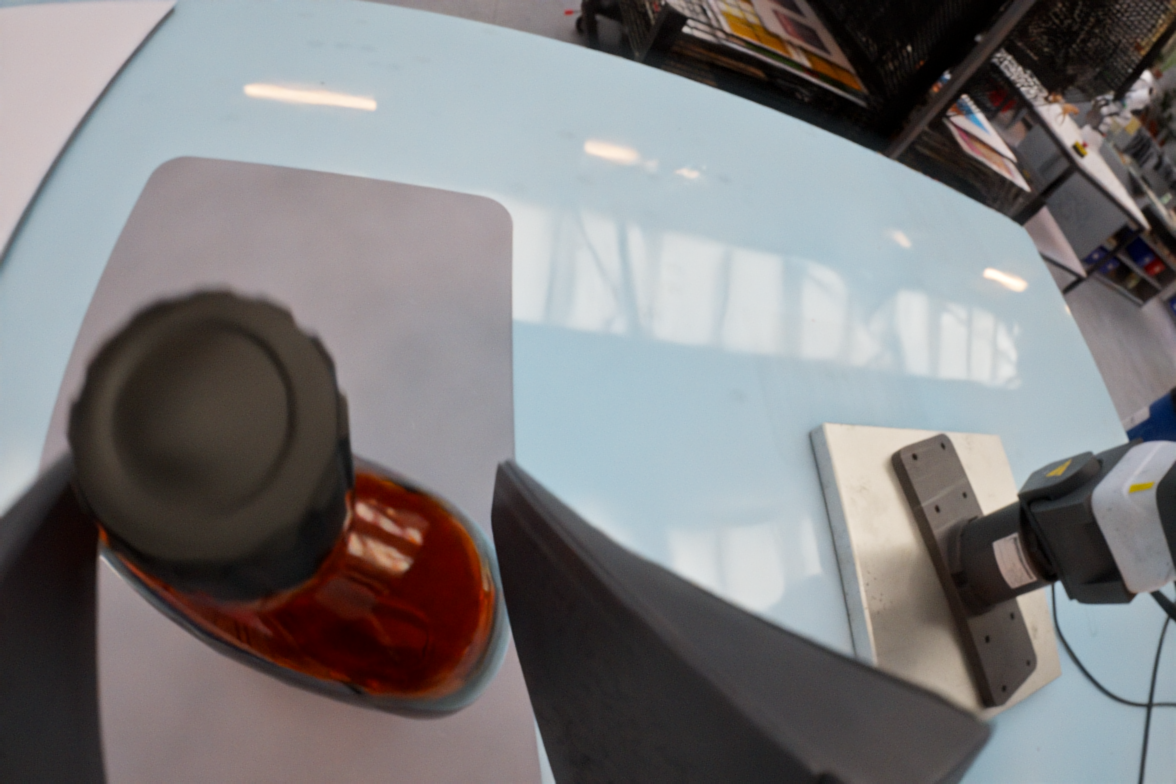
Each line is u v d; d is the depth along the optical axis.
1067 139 2.428
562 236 0.377
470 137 0.392
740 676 0.051
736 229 0.461
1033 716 0.321
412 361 0.284
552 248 0.367
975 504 0.372
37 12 0.255
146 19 0.308
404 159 0.356
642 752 0.057
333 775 0.168
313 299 0.276
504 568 0.089
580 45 2.264
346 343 0.273
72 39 0.264
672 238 0.421
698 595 0.065
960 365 0.508
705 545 0.300
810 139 0.621
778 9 1.741
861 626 0.298
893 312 0.500
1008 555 0.292
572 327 0.341
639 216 0.419
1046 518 0.254
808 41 1.664
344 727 0.181
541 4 2.357
